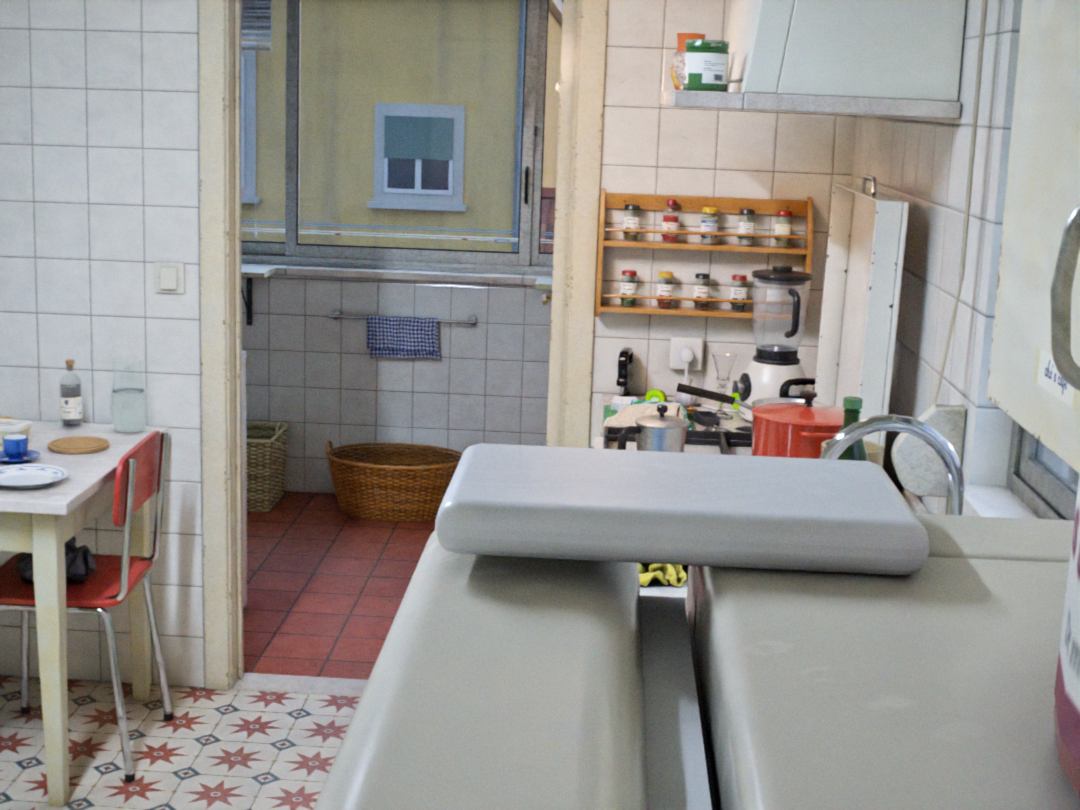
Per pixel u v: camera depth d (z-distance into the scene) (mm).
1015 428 2426
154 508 4132
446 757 226
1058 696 225
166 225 3971
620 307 3886
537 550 308
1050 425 963
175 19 3861
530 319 6114
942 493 2538
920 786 213
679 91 2653
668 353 3971
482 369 6166
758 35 2655
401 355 6119
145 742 3864
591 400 4007
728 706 247
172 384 4058
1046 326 982
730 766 233
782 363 3651
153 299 4013
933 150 2867
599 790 220
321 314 6155
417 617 290
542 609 293
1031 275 1022
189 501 4123
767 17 2648
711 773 259
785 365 3653
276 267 6076
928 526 346
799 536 304
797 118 3831
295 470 6295
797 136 3840
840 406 3402
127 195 3960
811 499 320
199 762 3763
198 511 4127
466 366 6167
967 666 260
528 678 258
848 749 225
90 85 3907
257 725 3996
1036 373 999
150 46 3878
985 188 2450
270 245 6191
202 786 3634
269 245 6191
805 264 3848
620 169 3880
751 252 3906
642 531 306
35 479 3450
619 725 246
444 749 229
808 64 2660
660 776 250
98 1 3862
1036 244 1013
